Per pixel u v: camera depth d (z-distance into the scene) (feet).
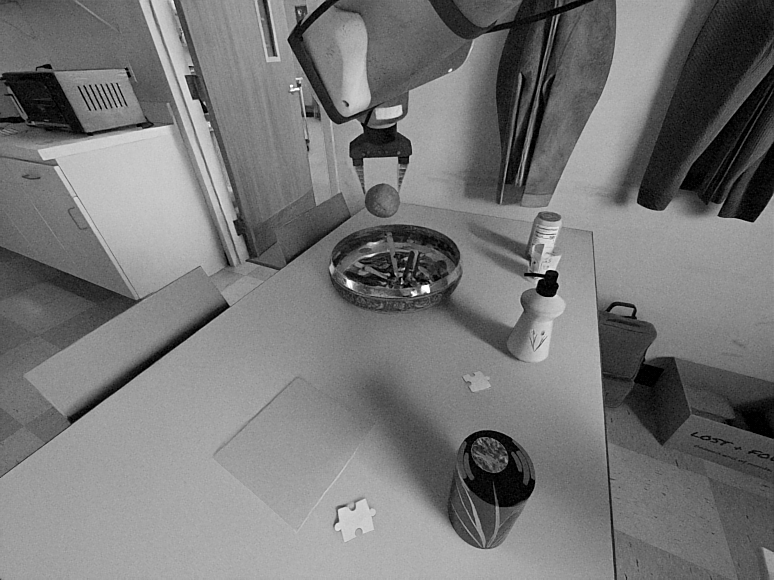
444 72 1.381
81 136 5.031
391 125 1.806
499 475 1.028
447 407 1.673
